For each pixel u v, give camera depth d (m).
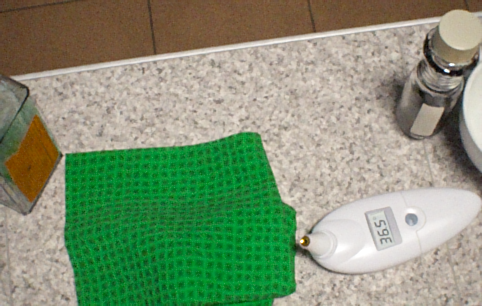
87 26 1.650
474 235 0.606
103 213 0.599
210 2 1.668
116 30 1.647
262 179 0.602
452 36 0.505
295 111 0.637
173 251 0.560
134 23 1.652
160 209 0.595
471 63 0.525
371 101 0.640
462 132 0.579
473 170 0.622
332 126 0.633
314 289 0.593
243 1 1.669
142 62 0.651
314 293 0.592
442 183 0.619
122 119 0.634
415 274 0.596
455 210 0.587
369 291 0.592
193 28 1.649
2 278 0.594
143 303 0.569
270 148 0.627
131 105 0.638
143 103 0.638
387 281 0.595
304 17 1.658
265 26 1.651
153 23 1.652
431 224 0.584
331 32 0.659
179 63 0.650
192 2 1.668
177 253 0.559
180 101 0.639
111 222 0.589
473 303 0.589
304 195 0.615
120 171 0.617
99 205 0.605
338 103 0.639
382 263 0.578
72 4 1.666
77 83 0.644
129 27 1.649
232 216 0.582
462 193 0.592
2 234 0.604
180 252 0.560
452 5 1.669
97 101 0.639
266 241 0.577
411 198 0.591
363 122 0.634
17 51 1.632
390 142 0.629
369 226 0.583
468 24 0.507
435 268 0.598
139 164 0.618
